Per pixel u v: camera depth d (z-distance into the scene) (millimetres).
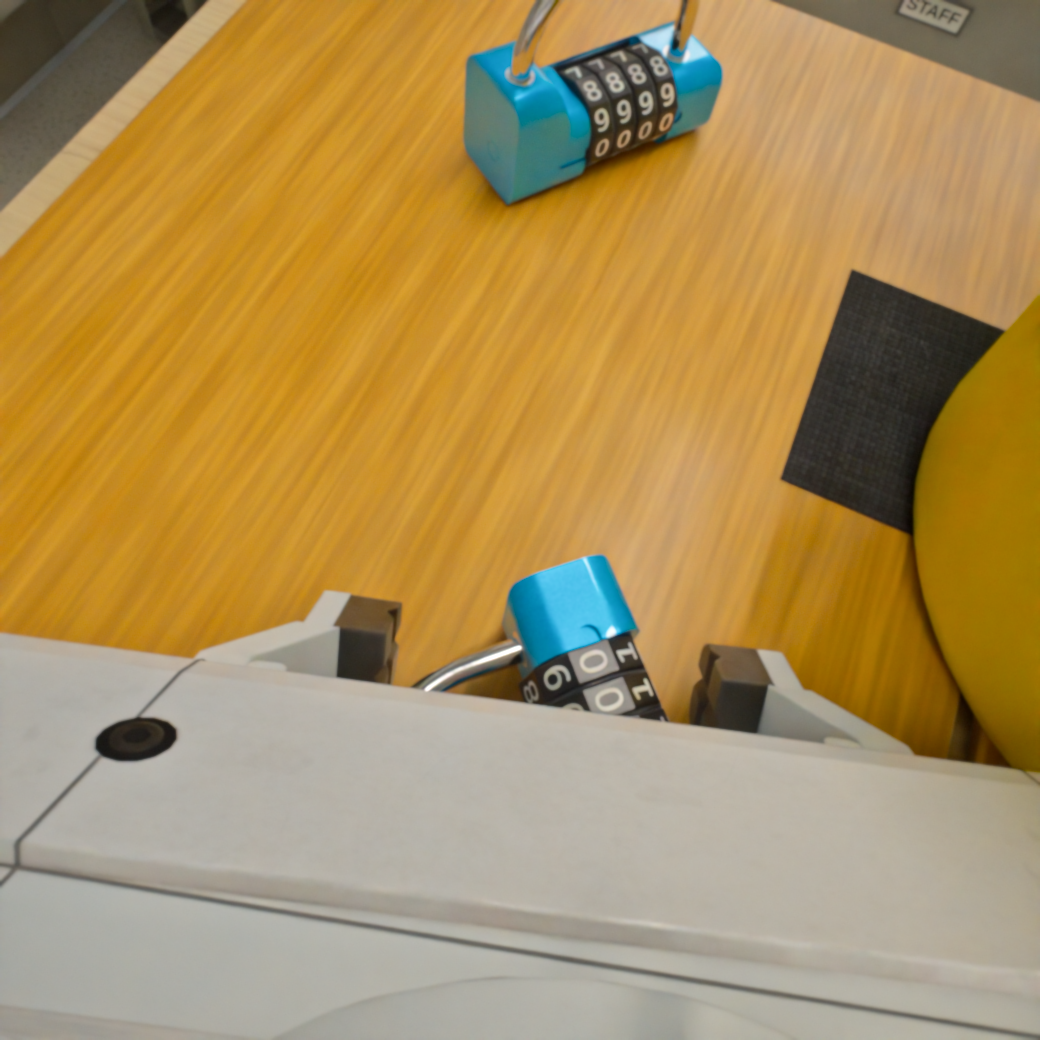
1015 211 239
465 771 94
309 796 86
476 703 108
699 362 206
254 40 236
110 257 201
